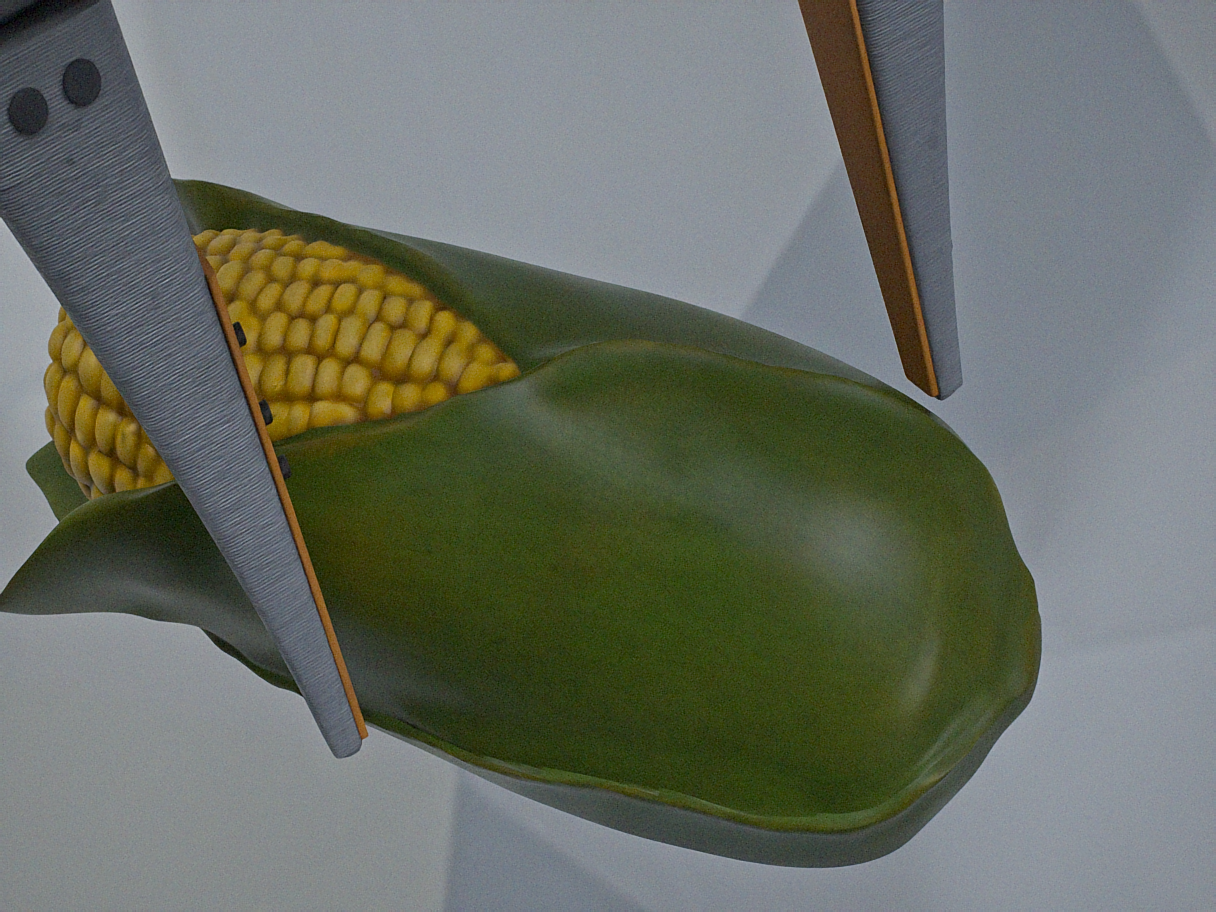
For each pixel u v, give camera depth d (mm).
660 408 372
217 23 583
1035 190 581
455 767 561
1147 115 584
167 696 562
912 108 375
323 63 582
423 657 382
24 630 564
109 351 344
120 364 345
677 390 373
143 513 384
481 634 377
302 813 559
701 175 580
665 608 370
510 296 386
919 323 387
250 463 355
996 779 563
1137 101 584
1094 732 565
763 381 377
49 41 329
